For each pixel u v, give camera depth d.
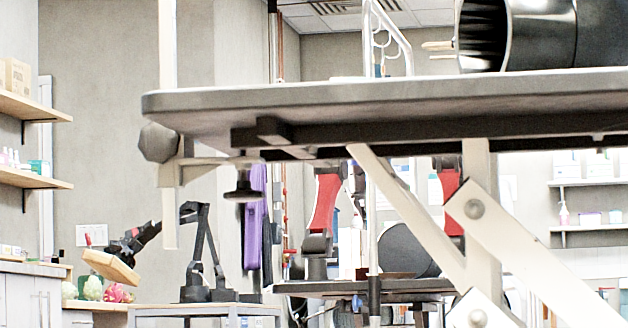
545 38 2.194
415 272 5.209
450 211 2.147
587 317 2.108
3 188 8.111
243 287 10.259
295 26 12.153
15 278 6.473
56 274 6.883
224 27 10.055
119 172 9.800
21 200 8.351
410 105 2.061
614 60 2.244
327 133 2.215
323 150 2.398
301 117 2.145
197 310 7.598
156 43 9.833
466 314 2.132
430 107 2.083
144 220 9.751
